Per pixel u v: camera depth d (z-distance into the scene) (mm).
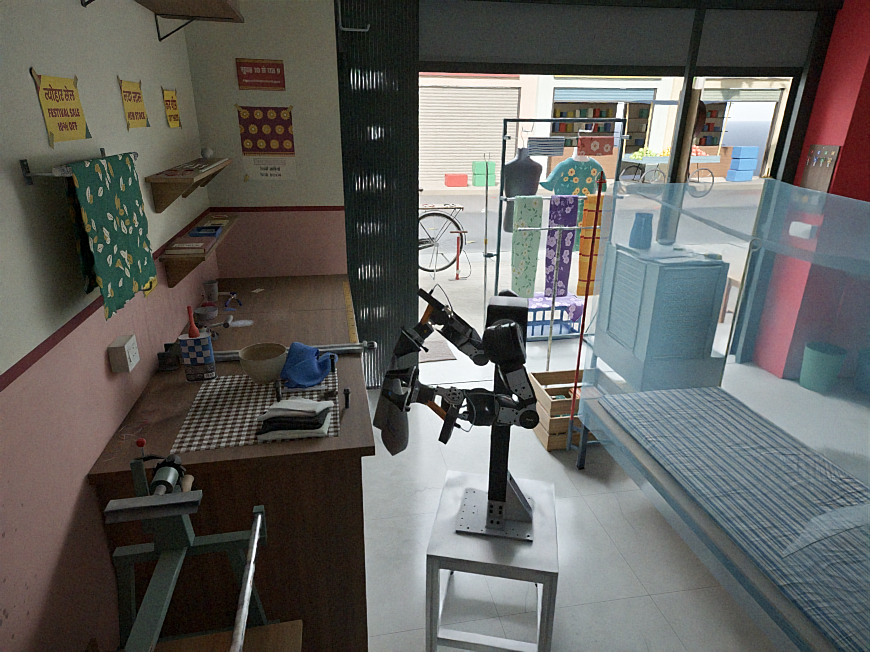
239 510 1625
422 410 3550
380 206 3383
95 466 1512
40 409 1277
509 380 1523
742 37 3510
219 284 3112
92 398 1541
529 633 2041
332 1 2945
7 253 1187
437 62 3274
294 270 3391
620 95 14760
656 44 3426
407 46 3109
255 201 3213
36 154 1330
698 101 3274
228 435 1655
